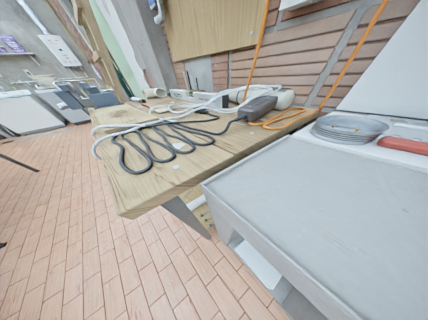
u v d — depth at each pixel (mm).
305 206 120
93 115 461
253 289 566
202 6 378
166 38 593
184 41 509
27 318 547
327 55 270
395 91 231
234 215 117
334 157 176
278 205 123
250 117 259
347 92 281
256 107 252
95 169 1419
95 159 1597
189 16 428
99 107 511
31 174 1435
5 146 2187
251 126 266
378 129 186
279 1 272
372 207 114
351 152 177
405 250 88
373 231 99
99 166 1462
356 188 132
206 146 212
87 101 487
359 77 257
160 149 215
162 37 593
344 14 226
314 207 119
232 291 566
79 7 805
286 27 291
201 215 592
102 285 617
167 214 899
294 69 323
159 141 241
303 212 116
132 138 263
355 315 63
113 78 1106
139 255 707
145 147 226
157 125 293
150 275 633
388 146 167
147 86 1107
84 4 815
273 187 141
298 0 231
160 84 763
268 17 300
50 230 868
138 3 492
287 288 509
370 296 73
